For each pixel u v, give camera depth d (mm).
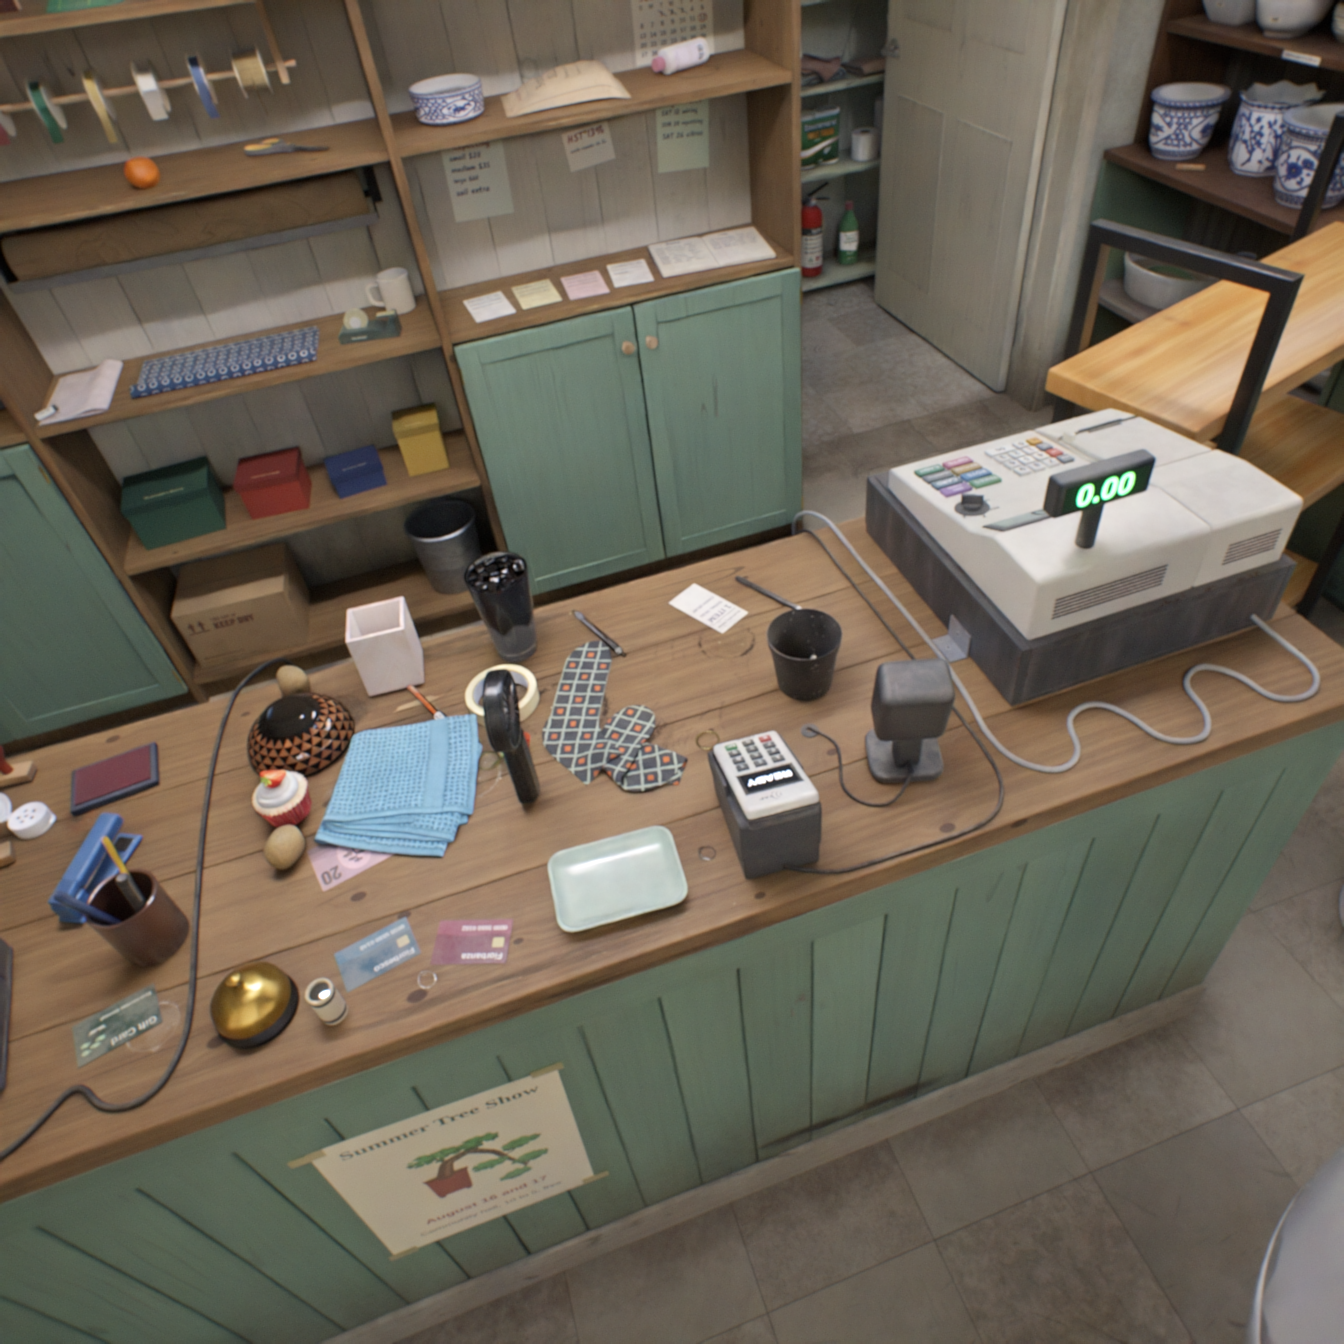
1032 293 3243
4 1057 1005
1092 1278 1543
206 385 2204
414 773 1221
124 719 2704
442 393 2669
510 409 2429
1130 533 1166
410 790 1201
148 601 2494
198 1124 969
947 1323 1517
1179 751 1164
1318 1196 743
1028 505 1271
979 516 1265
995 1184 1653
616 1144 1373
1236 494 1202
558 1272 1613
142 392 2178
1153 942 1552
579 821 1172
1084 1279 1543
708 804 1173
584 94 2095
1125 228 1637
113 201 1895
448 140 2013
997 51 2995
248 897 1135
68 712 2571
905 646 1335
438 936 1072
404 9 2087
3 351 2087
